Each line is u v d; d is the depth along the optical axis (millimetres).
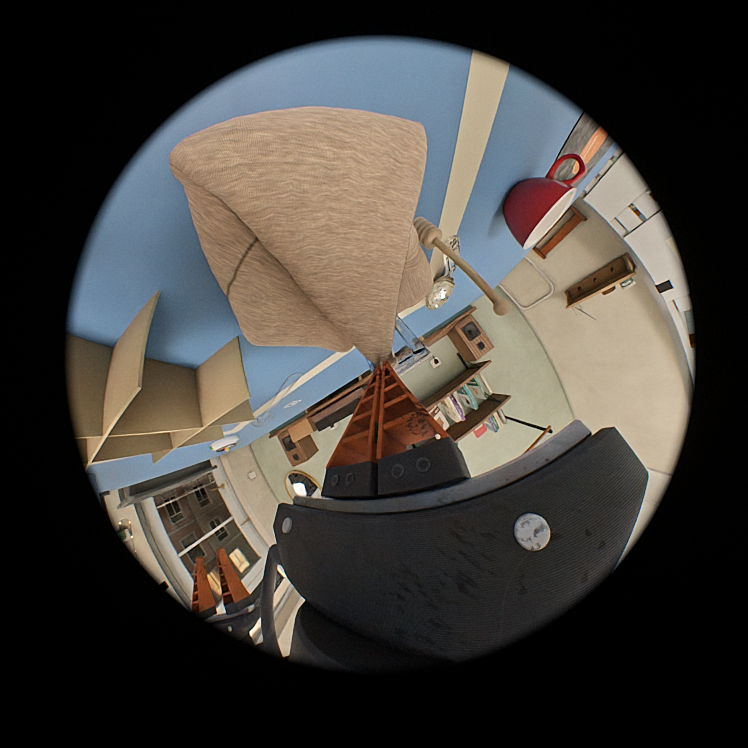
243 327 76
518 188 70
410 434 57
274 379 200
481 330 802
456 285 286
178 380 59
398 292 94
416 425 53
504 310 73
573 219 300
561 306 697
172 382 53
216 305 61
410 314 299
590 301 453
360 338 100
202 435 90
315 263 63
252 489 951
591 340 531
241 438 406
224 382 80
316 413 831
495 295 76
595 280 362
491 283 469
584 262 385
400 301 149
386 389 77
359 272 78
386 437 53
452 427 1029
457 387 905
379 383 90
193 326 57
